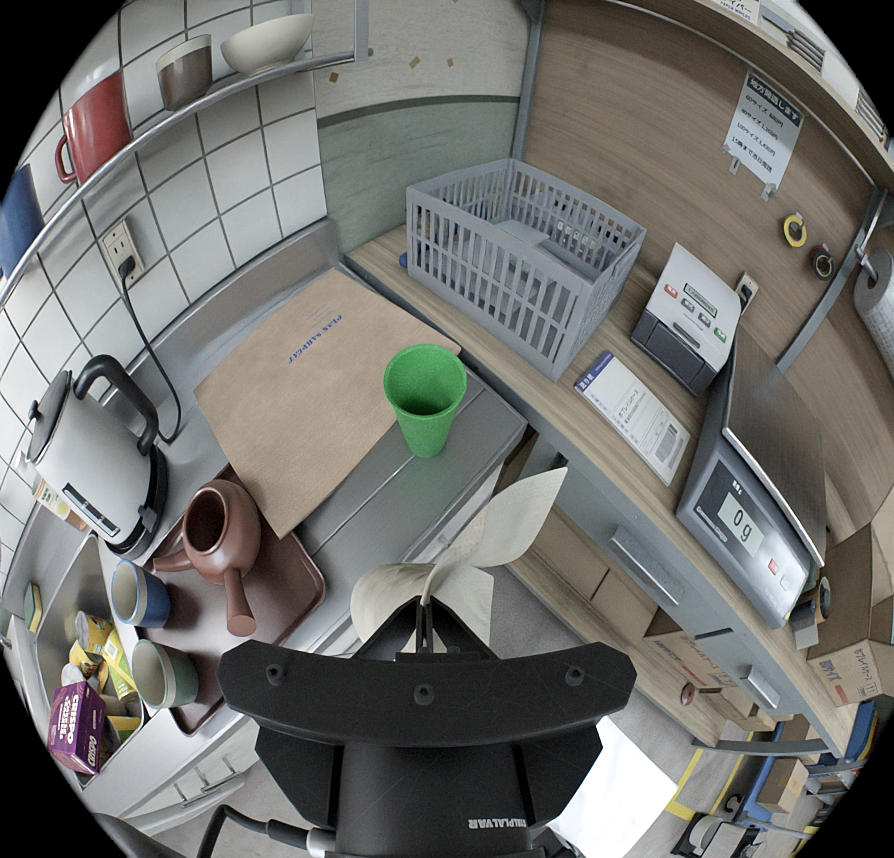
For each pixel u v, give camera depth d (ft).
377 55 1.121
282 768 0.175
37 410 0.350
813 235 0.933
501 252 2.056
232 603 0.725
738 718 1.870
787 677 0.756
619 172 1.965
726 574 1.103
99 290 0.690
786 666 0.794
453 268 1.907
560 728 0.175
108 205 0.529
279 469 1.151
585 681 0.207
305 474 1.175
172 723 0.574
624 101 1.524
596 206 1.676
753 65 0.564
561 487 1.652
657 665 2.597
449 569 0.429
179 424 1.219
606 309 1.737
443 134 1.893
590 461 1.350
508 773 0.197
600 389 1.529
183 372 1.346
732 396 1.164
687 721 2.190
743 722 2.163
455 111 1.800
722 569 1.116
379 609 0.607
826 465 1.467
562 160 2.253
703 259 1.843
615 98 1.555
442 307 1.734
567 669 0.220
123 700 0.657
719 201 1.471
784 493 0.926
